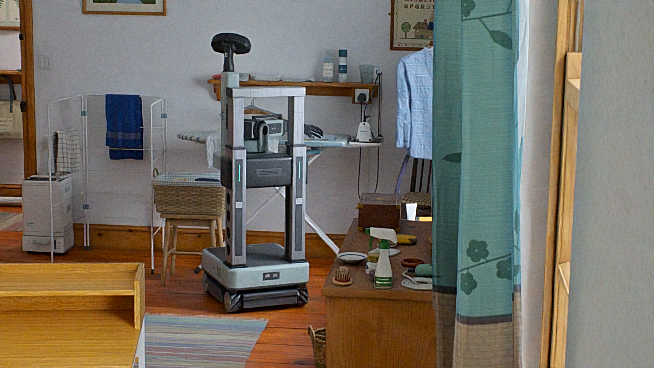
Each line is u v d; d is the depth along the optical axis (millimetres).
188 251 7713
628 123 825
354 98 7261
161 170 7660
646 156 742
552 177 2538
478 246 1161
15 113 9007
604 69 972
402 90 6605
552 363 2572
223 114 6266
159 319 6167
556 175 2536
